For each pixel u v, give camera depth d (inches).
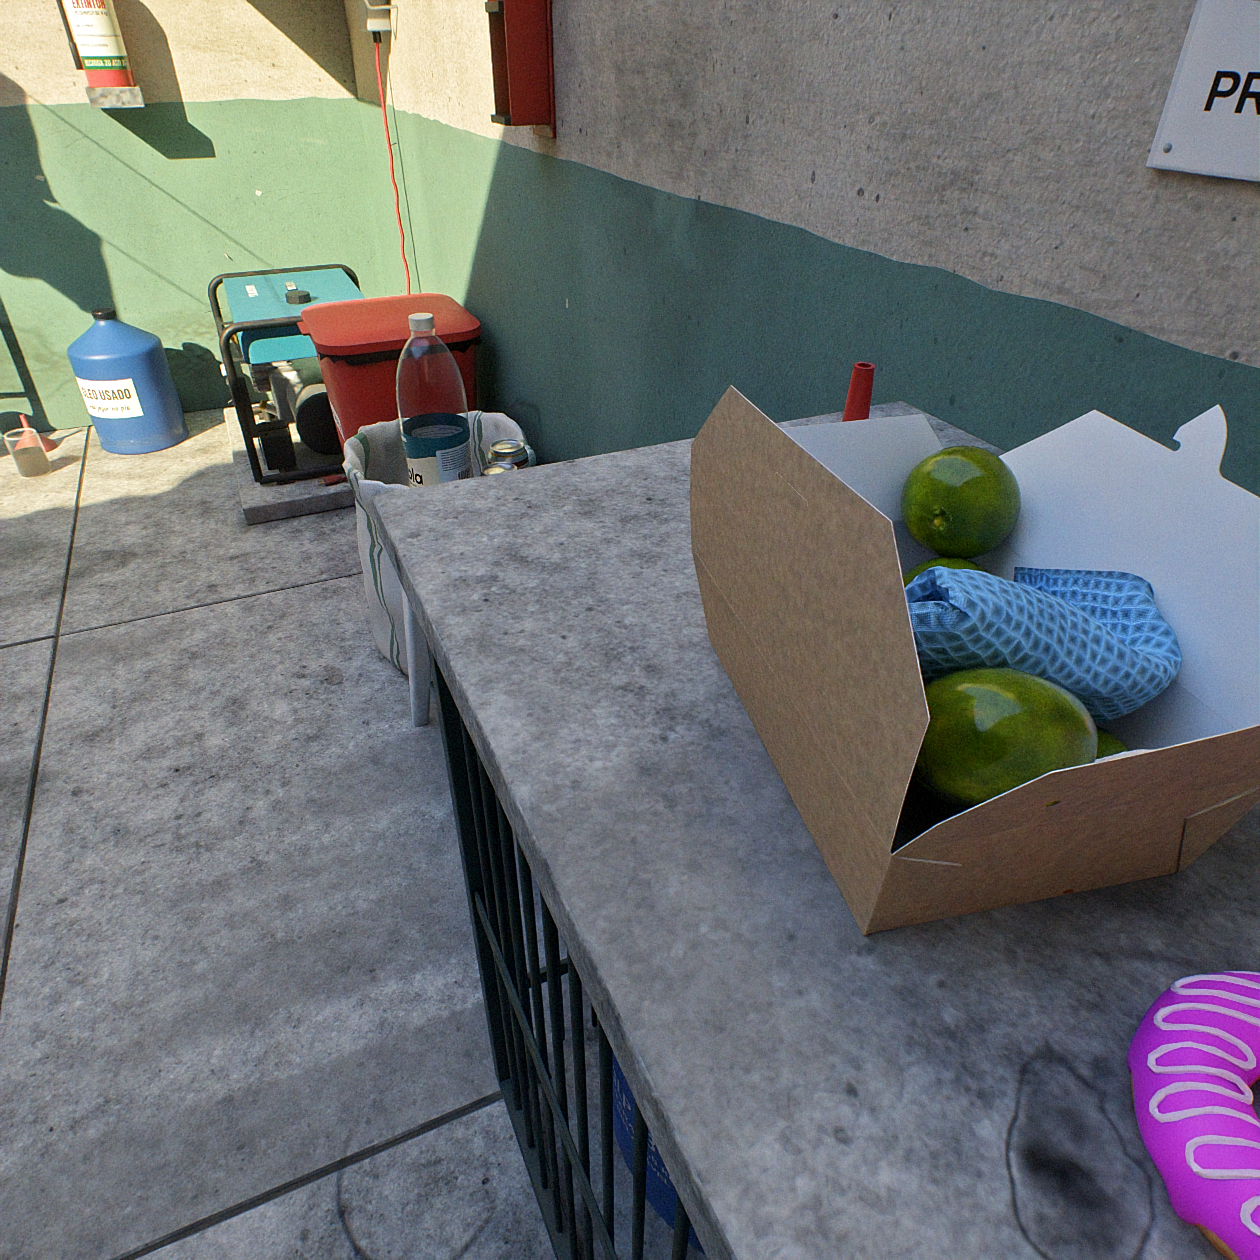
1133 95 21.80
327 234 117.53
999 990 12.21
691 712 17.23
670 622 19.88
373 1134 41.79
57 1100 43.12
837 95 31.44
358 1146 41.33
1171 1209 9.93
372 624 71.77
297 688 70.35
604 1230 23.13
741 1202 9.99
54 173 102.30
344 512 96.32
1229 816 12.82
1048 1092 11.04
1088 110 22.96
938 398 30.36
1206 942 12.86
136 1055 45.02
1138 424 23.74
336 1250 37.77
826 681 12.17
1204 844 13.31
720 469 15.05
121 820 58.51
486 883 29.87
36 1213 38.98
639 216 47.75
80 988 48.19
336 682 71.00
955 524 16.92
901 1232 9.74
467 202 77.27
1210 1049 10.07
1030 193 25.14
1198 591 13.75
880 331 32.26
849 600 11.22
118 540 91.00
